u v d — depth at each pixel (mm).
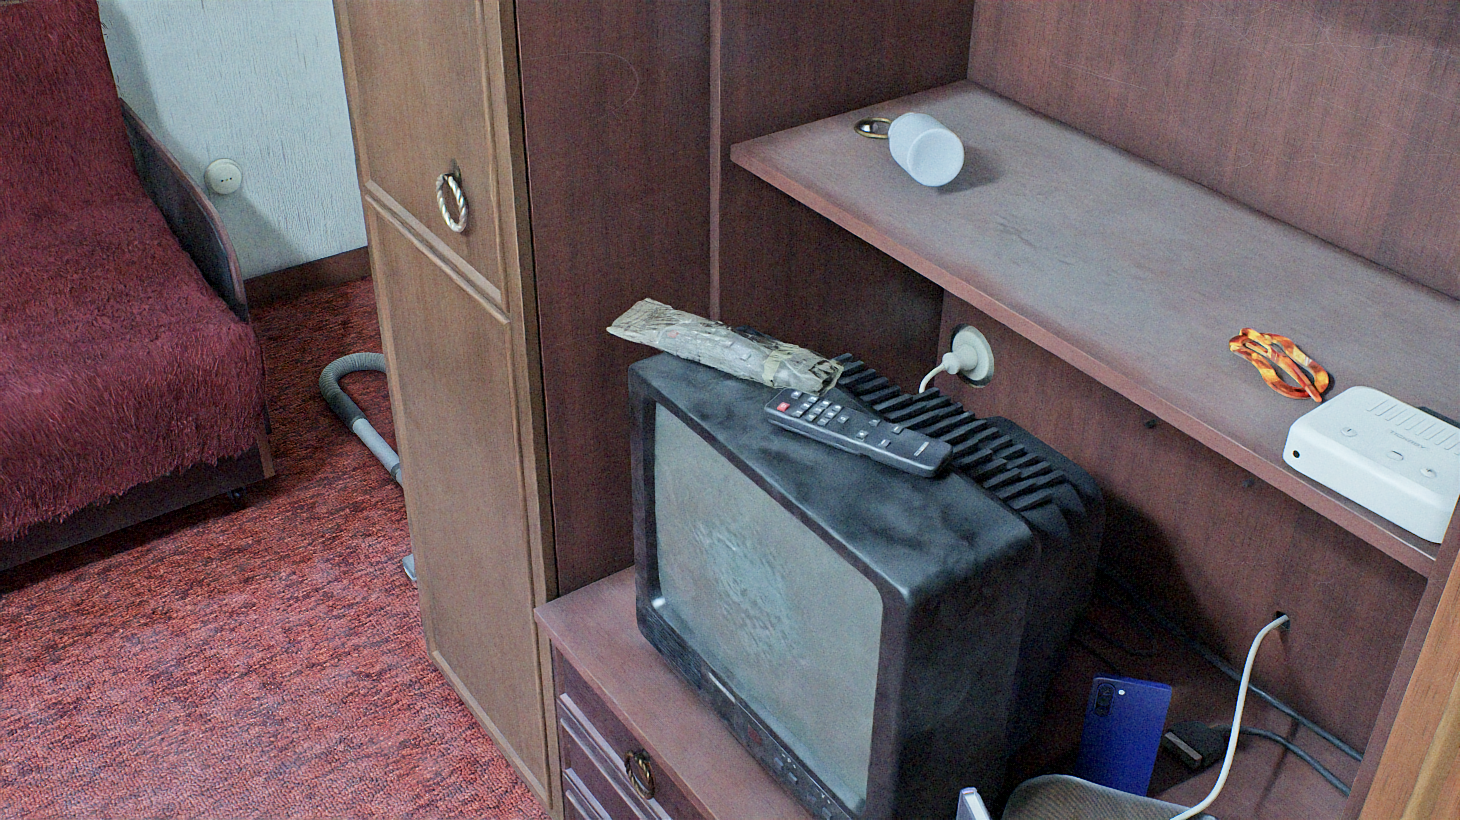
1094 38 1591
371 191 1835
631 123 1539
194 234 2706
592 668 1710
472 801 2173
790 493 1321
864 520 1288
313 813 2152
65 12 2690
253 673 2391
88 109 2763
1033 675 1465
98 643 2447
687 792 1571
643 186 1588
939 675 1289
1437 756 1029
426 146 1649
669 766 1590
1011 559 1270
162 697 2345
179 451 2470
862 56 1660
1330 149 1394
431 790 2190
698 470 1466
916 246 1411
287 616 2506
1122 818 1461
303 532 2696
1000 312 1323
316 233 3394
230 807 2160
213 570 2605
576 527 1775
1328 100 1379
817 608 1353
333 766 2228
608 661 1720
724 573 1485
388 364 2028
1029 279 1357
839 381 1548
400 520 2728
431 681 2380
